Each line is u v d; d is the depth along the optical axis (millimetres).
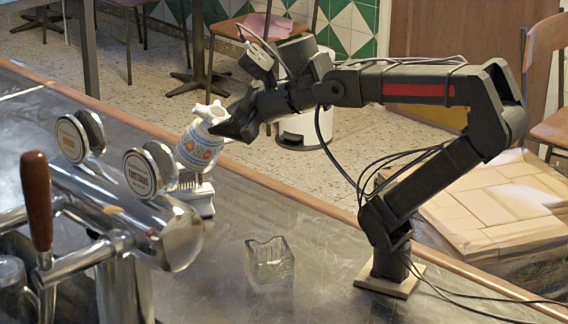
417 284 1540
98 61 5501
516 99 1337
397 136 4609
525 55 3453
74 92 2261
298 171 4255
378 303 1495
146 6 6001
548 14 4074
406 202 1451
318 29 5035
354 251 1635
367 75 1410
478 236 2852
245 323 1443
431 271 1580
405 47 4671
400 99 1390
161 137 2045
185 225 1207
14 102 2212
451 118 4612
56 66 5419
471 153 1353
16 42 5786
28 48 5690
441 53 4536
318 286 1536
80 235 1671
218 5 5525
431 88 1354
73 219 1308
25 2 3682
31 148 1989
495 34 4294
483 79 1285
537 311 1481
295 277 1559
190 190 1704
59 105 2199
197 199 1710
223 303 1489
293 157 4384
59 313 1716
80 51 5652
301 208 1770
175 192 1695
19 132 2061
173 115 4805
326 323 1445
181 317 1454
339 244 1655
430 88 1355
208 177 1879
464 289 1533
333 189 4103
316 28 5043
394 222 1471
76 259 1159
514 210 2996
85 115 1317
